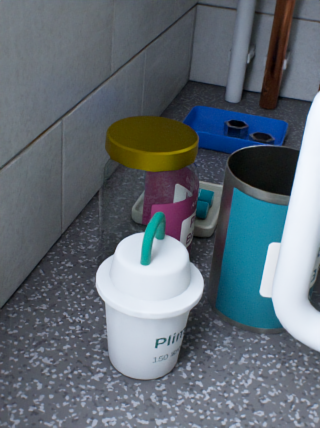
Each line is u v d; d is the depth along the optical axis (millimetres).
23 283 464
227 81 807
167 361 387
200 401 380
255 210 392
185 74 842
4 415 360
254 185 458
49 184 472
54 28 423
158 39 677
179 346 392
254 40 822
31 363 396
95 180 574
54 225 499
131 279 355
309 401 387
